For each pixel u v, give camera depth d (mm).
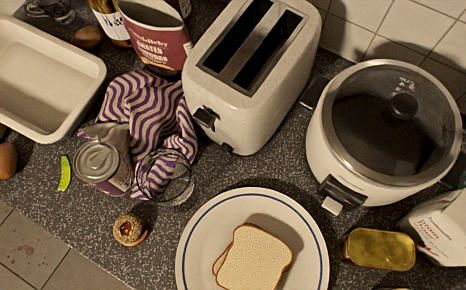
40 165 697
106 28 716
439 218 507
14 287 1478
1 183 686
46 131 715
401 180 506
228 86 539
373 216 652
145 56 701
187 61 556
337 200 609
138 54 739
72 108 732
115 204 669
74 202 671
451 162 515
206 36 571
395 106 493
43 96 742
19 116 728
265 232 613
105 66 704
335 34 725
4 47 783
